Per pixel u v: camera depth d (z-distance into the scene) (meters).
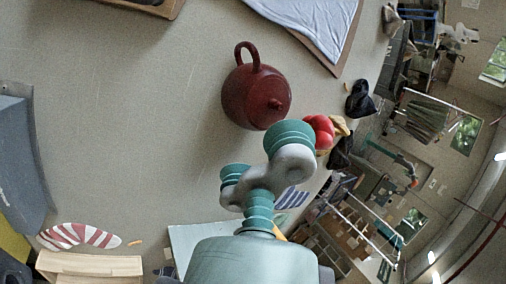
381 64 0.367
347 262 2.492
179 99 0.193
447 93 1.849
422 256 1.631
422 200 2.301
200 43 0.169
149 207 0.255
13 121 0.087
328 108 0.327
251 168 0.085
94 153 0.175
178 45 0.161
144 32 0.139
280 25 0.186
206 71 0.189
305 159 0.065
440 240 1.340
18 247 0.581
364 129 2.695
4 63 0.073
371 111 0.344
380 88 1.152
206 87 0.199
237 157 0.279
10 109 0.080
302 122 0.080
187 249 0.262
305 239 3.419
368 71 0.344
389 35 0.303
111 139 0.178
